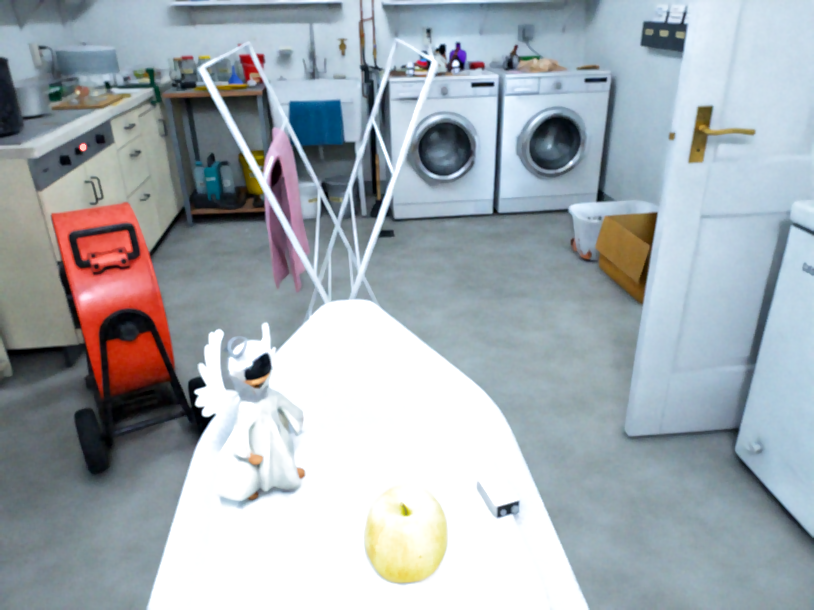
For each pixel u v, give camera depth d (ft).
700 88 5.449
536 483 6.411
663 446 6.910
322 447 2.419
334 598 1.812
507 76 13.148
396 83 12.946
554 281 10.985
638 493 6.265
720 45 5.312
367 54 14.799
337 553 1.959
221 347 9.077
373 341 3.178
